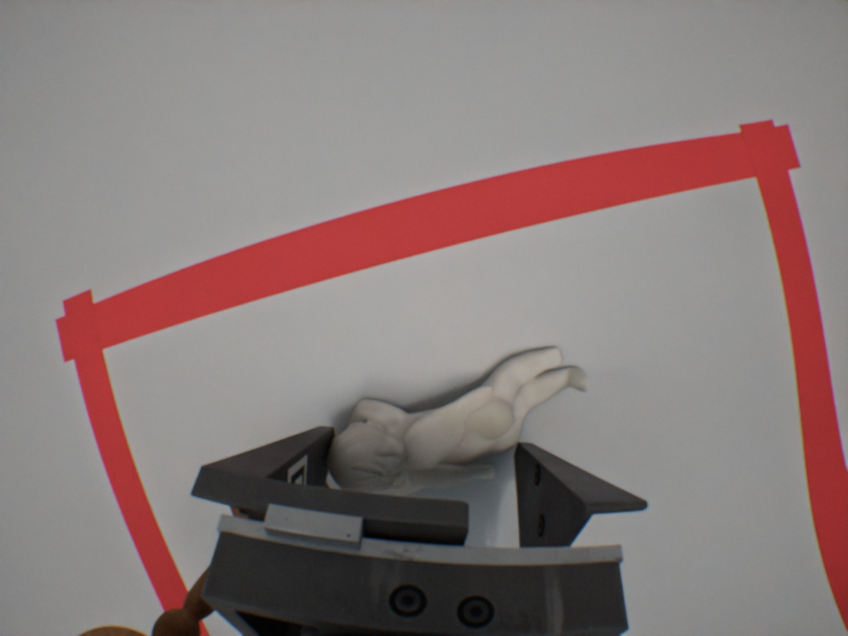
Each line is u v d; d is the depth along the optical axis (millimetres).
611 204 212
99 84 220
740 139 208
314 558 96
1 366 227
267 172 217
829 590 212
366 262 217
